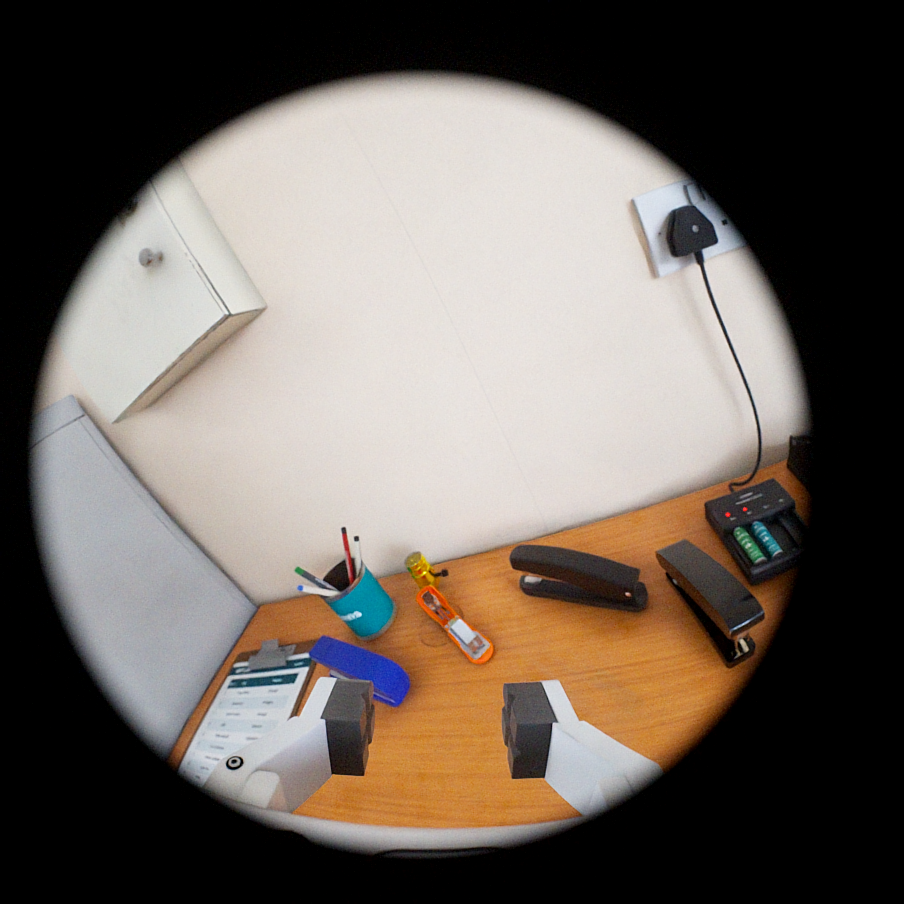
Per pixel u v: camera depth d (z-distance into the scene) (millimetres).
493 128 292
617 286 345
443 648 427
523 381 417
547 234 334
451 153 311
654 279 333
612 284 345
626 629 330
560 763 68
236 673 573
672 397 390
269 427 521
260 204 363
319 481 557
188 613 619
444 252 361
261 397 496
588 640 342
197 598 646
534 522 520
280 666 538
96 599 484
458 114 289
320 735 71
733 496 351
